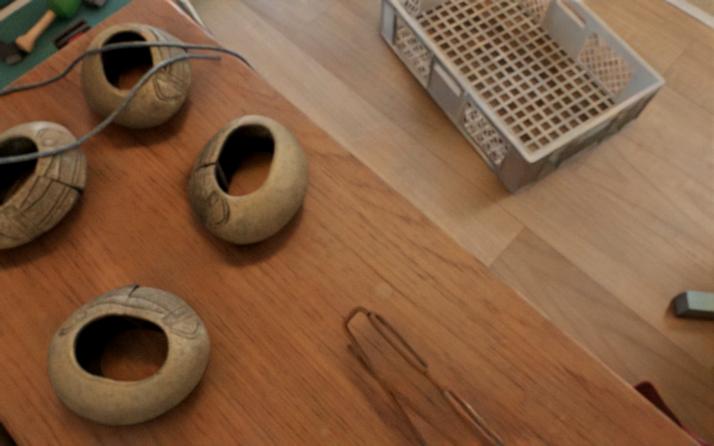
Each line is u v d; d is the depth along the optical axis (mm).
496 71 1459
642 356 1161
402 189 1330
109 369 375
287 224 418
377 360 375
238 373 373
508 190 1325
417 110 1423
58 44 836
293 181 396
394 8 1379
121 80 475
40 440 357
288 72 1478
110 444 356
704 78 1452
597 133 1320
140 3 511
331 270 402
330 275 401
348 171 436
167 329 343
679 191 1318
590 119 1394
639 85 1322
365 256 406
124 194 430
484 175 1343
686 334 1179
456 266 402
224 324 387
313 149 444
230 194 429
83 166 414
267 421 360
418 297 393
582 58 1485
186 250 410
